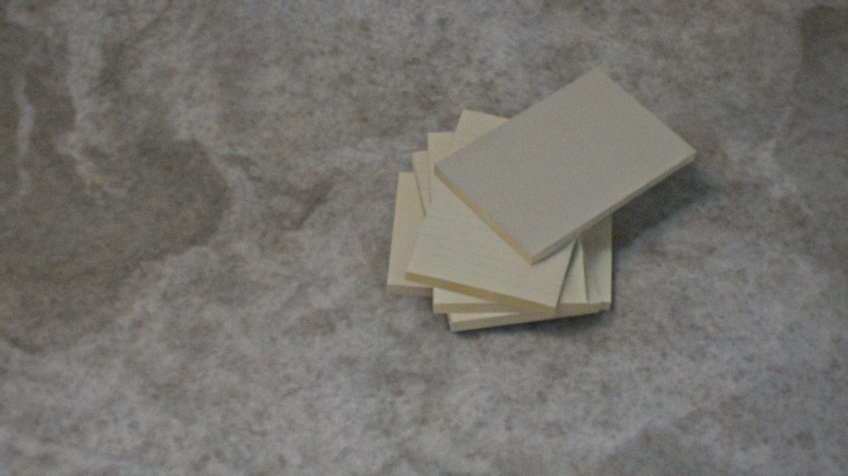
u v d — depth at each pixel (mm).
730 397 1189
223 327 1213
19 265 1241
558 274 1195
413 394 1184
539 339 1214
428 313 1224
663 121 1339
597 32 1395
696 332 1221
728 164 1315
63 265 1242
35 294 1226
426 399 1181
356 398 1180
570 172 1235
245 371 1191
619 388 1191
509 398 1184
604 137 1256
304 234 1264
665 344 1214
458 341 1211
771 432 1173
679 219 1281
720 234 1274
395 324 1218
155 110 1333
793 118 1345
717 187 1301
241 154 1308
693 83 1364
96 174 1293
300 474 1144
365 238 1263
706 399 1187
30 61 1360
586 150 1248
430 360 1201
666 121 1339
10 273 1236
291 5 1405
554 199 1219
